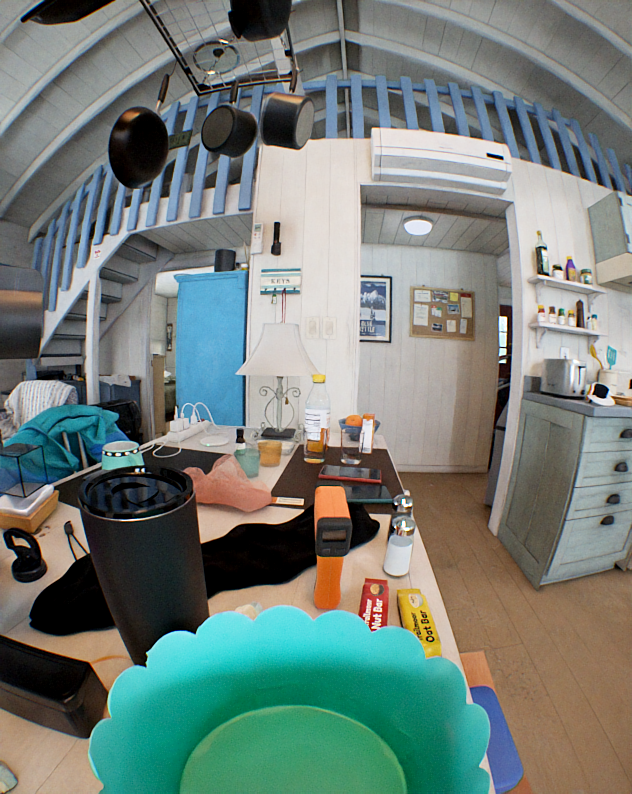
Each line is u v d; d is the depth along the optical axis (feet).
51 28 2.350
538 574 3.536
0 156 4.926
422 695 0.428
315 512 1.081
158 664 0.417
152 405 10.639
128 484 0.611
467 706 0.318
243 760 0.398
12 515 1.094
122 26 3.574
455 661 0.709
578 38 2.440
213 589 1.061
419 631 0.813
